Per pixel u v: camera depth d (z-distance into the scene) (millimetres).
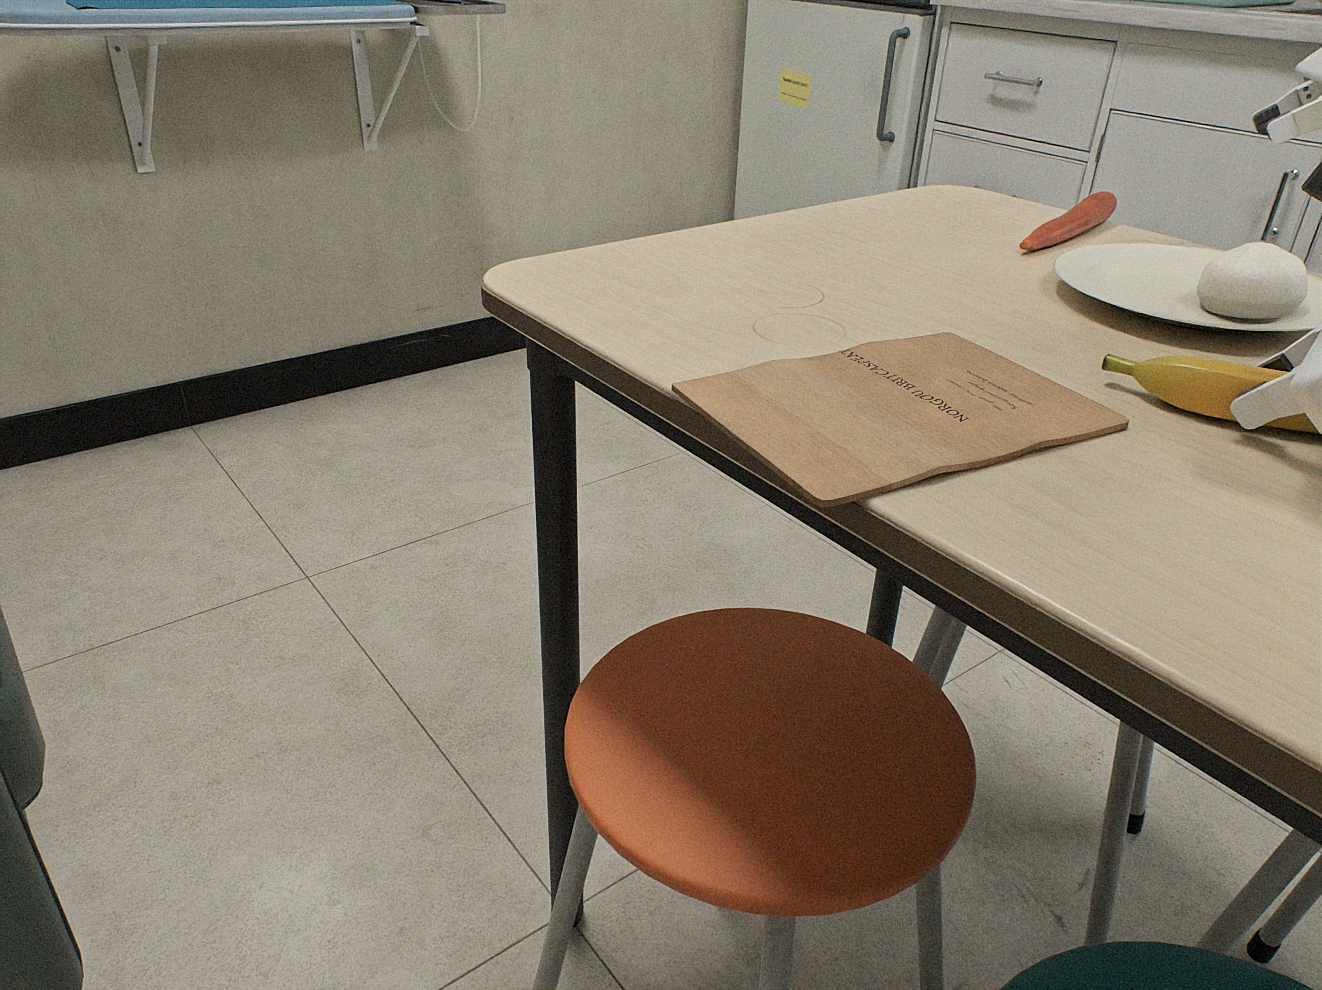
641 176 2567
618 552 1756
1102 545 443
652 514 1871
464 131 2172
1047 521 459
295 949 1074
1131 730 920
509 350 2529
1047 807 1282
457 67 2155
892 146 2231
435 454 2047
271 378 2180
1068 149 1917
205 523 1793
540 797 1267
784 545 1794
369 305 2261
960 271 785
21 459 1945
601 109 2413
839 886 634
